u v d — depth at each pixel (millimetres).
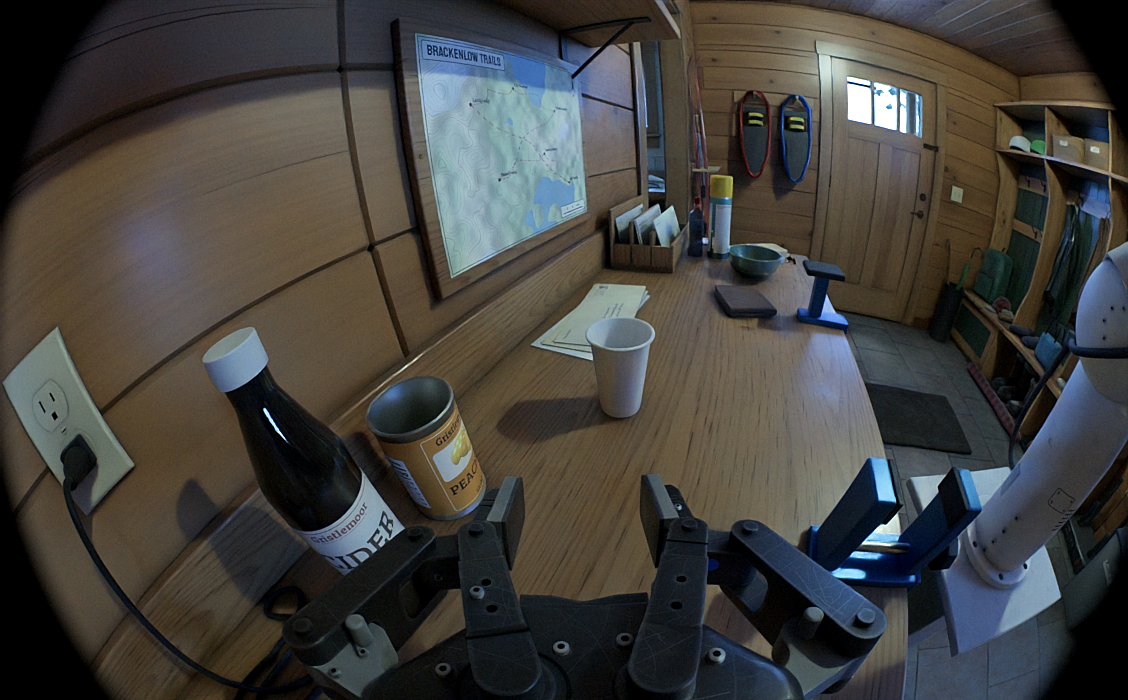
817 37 1452
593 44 578
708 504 281
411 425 301
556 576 237
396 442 230
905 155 1586
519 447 362
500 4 345
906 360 1762
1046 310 885
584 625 61
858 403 356
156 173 100
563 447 359
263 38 128
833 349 463
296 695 115
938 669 349
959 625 107
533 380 465
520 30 401
